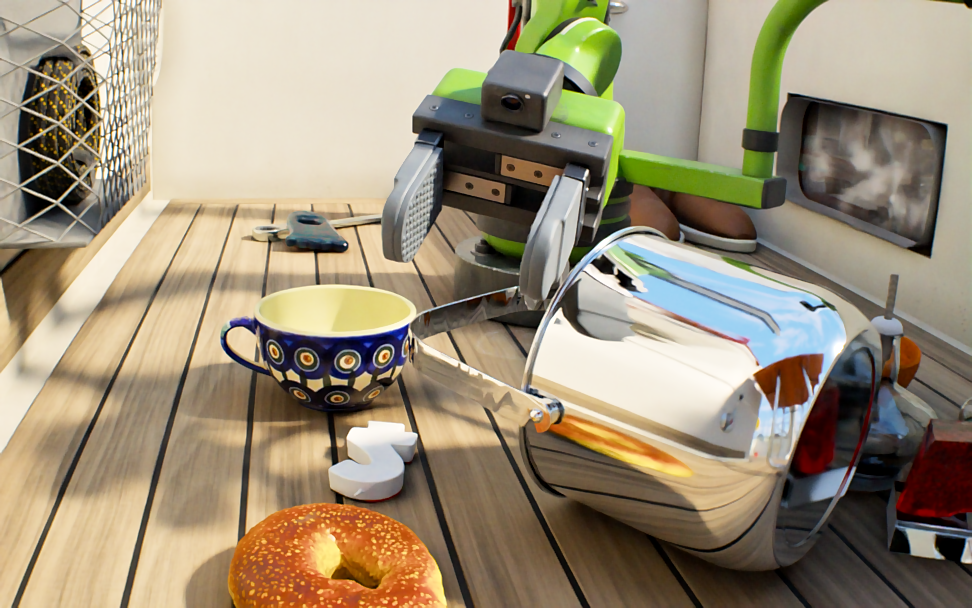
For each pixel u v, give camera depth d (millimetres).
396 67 1308
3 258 592
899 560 432
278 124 1297
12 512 432
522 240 787
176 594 384
